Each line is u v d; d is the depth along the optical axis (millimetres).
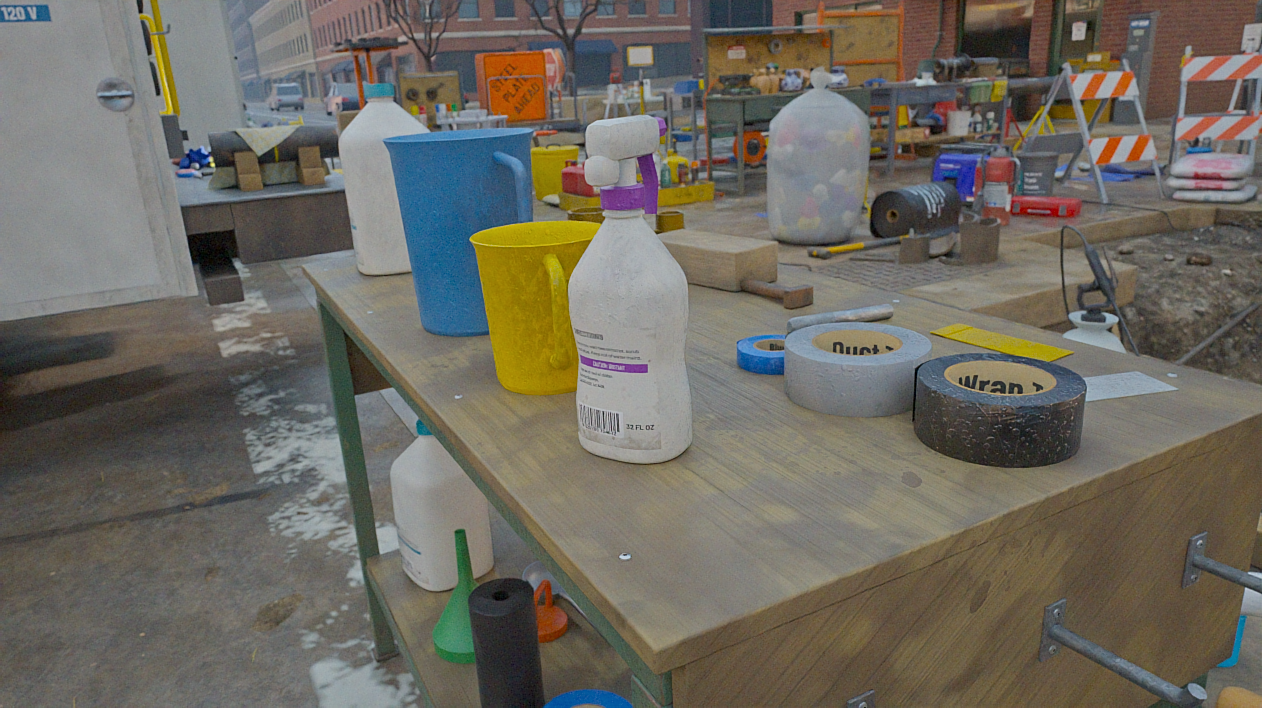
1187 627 749
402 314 1163
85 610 1982
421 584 1558
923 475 634
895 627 555
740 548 550
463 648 1354
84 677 1751
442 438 870
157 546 2250
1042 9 14330
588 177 615
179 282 2724
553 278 746
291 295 4966
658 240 654
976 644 603
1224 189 6235
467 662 1356
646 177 676
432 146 959
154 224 2649
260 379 3527
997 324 979
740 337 983
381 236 1386
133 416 3190
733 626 482
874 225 5670
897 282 4514
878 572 530
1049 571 624
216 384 3496
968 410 638
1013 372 709
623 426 667
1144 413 720
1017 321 4167
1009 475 626
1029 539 601
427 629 1447
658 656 461
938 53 16368
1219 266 4982
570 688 1288
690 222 6648
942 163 6694
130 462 2784
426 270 1027
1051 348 884
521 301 802
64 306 2592
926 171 8890
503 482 660
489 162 980
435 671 1342
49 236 2528
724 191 8144
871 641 547
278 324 4355
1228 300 4800
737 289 1178
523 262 787
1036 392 644
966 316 1015
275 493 2512
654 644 463
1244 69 7456
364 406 3163
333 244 2965
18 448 2949
